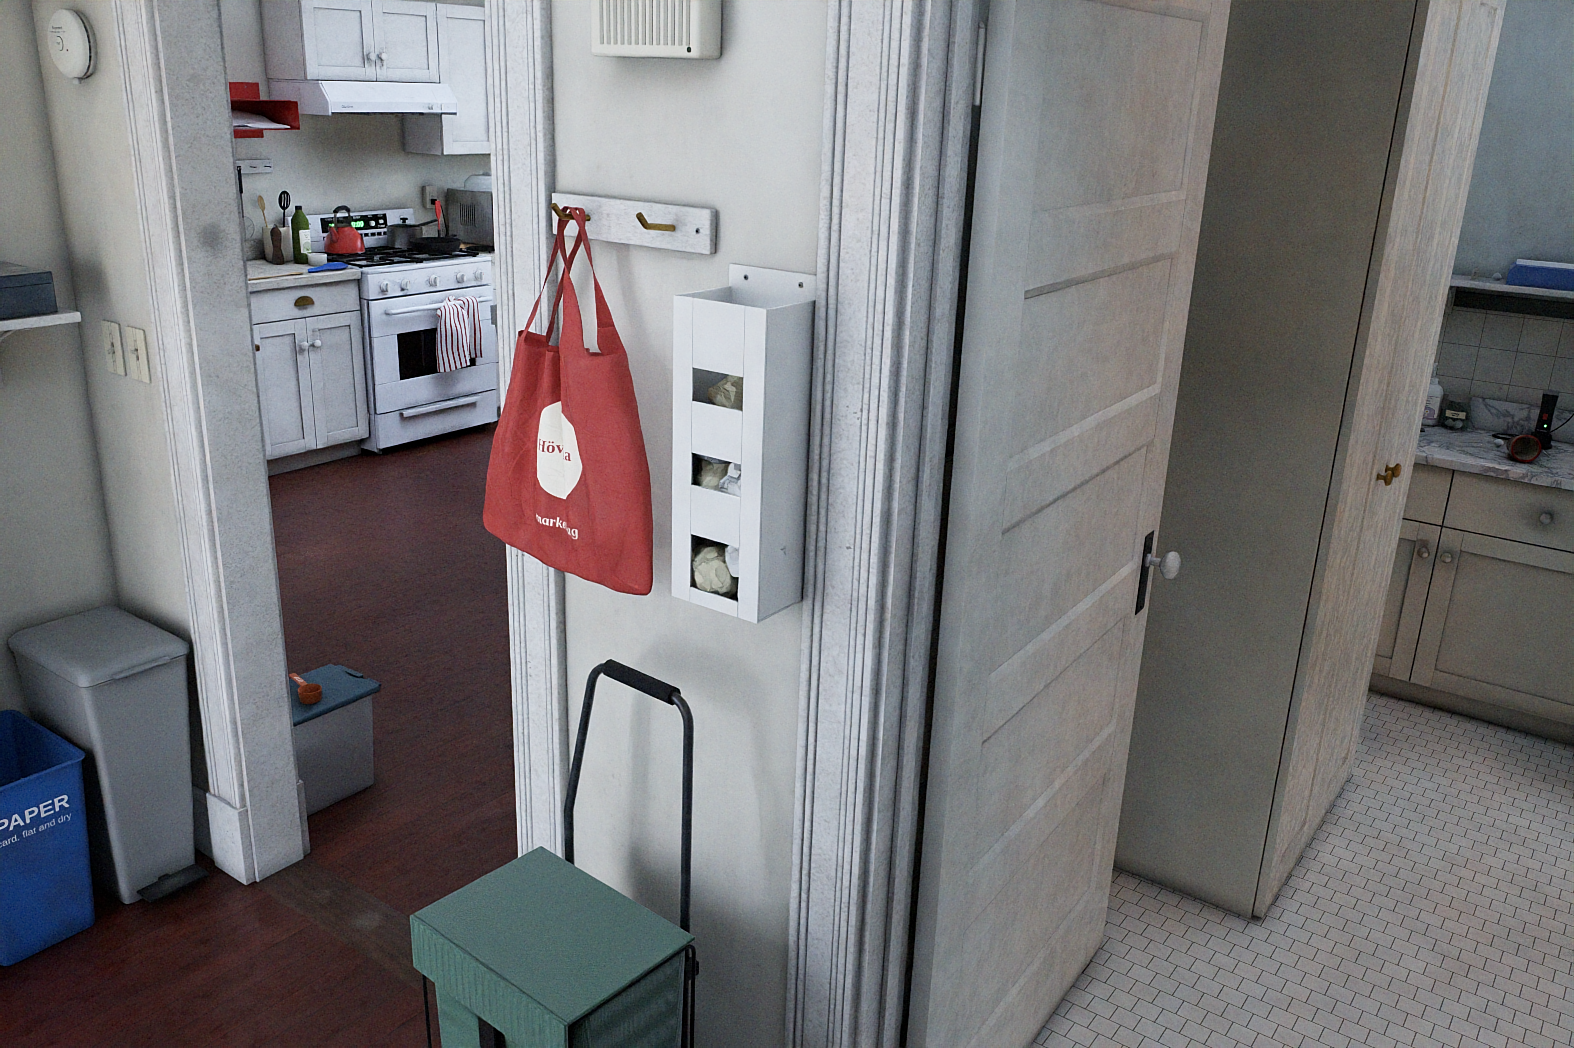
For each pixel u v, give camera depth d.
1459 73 2.695
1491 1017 2.690
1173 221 2.219
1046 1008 2.591
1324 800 3.336
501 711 3.832
